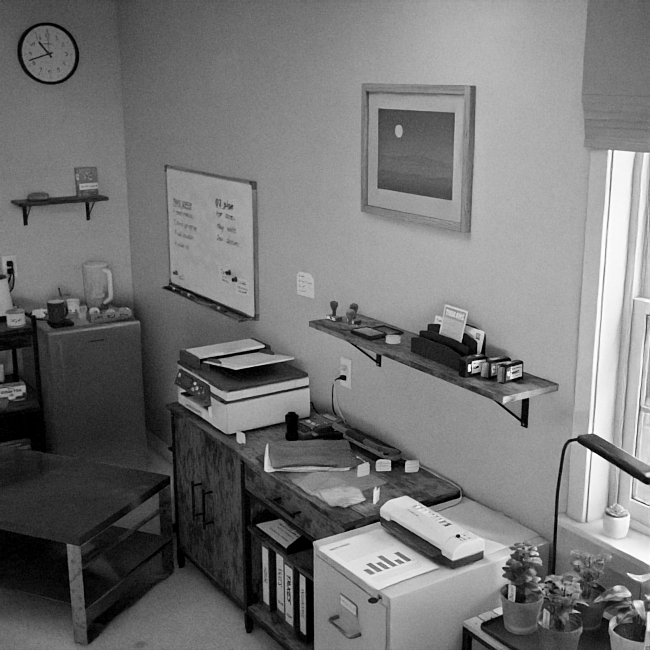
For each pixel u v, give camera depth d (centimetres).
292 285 397.0
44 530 356.4
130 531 381.7
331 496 312.0
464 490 322.1
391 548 282.7
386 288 342.8
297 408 379.1
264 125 397.7
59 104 501.5
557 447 283.1
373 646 267.9
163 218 495.6
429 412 332.0
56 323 479.9
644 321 262.2
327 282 374.5
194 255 467.6
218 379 370.4
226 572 378.6
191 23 439.2
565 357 275.5
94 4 500.4
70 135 508.0
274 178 397.0
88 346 482.4
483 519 302.0
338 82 349.6
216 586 404.1
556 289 274.7
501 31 278.5
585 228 262.6
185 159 464.3
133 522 461.0
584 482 273.9
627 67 237.3
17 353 517.2
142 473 406.1
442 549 273.6
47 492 387.7
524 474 296.6
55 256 517.3
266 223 407.7
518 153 279.6
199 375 378.2
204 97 438.8
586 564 259.7
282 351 411.6
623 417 272.2
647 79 233.0
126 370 496.4
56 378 476.9
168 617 381.2
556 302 275.4
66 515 367.8
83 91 506.8
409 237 327.7
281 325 409.2
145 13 478.9
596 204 256.2
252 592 367.3
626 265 263.0
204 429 372.3
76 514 368.6
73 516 366.9
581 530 273.4
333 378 367.7
